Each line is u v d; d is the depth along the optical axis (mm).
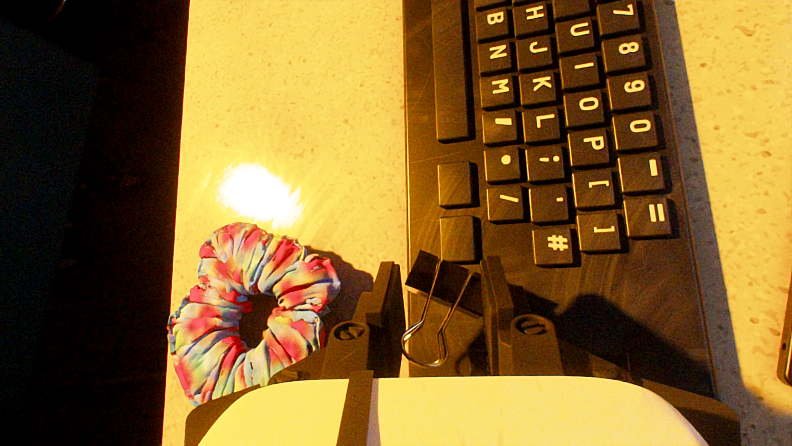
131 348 1233
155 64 1450
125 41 1531
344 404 88
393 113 246
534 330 121
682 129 193
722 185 184
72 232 1280
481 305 167
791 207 174
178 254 280
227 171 280
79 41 1479
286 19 289
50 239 459
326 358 118
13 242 428
